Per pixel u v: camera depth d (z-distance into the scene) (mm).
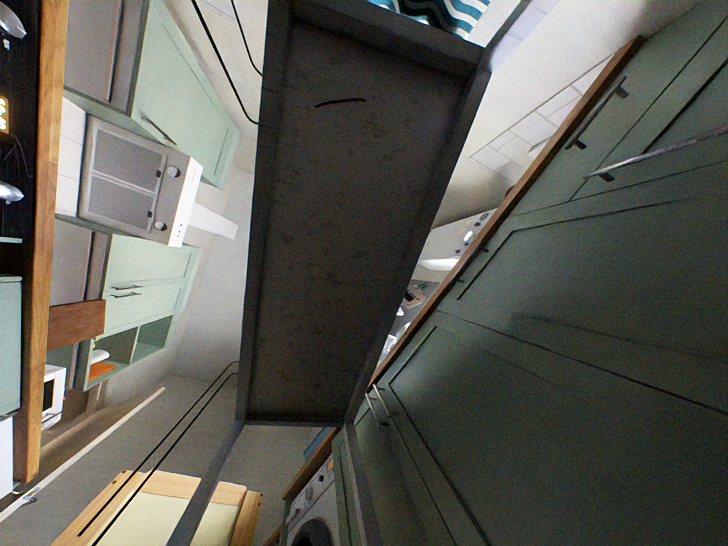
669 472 212
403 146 419
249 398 648
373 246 495
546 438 306
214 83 1057
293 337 575
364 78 371
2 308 511
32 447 763
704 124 311
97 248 961
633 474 230
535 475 298
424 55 355
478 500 344
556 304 376
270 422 659
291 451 2493
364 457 664
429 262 1603
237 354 3069
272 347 581
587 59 520
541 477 292
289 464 2328
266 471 2171
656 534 204
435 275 1834
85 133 924
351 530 567
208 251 2405
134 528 553
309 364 619
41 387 683
